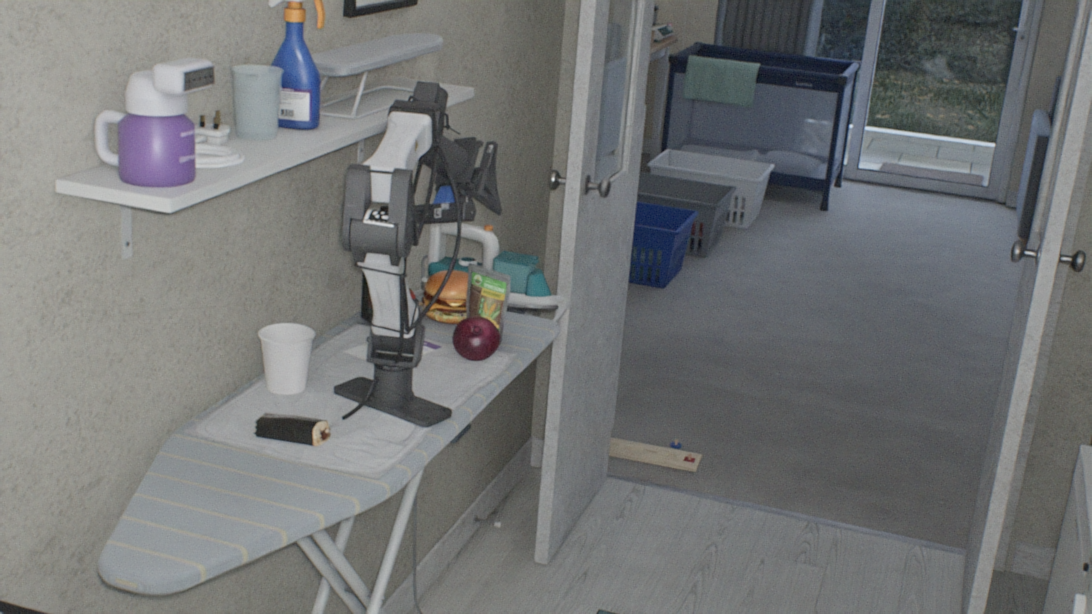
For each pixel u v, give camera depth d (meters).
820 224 6.908
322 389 2.154
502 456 3.673
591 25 2.941
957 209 7.462
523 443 3.849
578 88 2.992
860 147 7.883
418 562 3.171
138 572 1.590
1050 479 3.445
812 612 3.276
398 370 2.074
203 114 1.950
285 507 1.771
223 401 2.082
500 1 3.043
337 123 2.102
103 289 1.791
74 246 1.716
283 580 2.481
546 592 3.270
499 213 2.210
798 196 7.467
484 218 3.194
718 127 7.271
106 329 1.814
